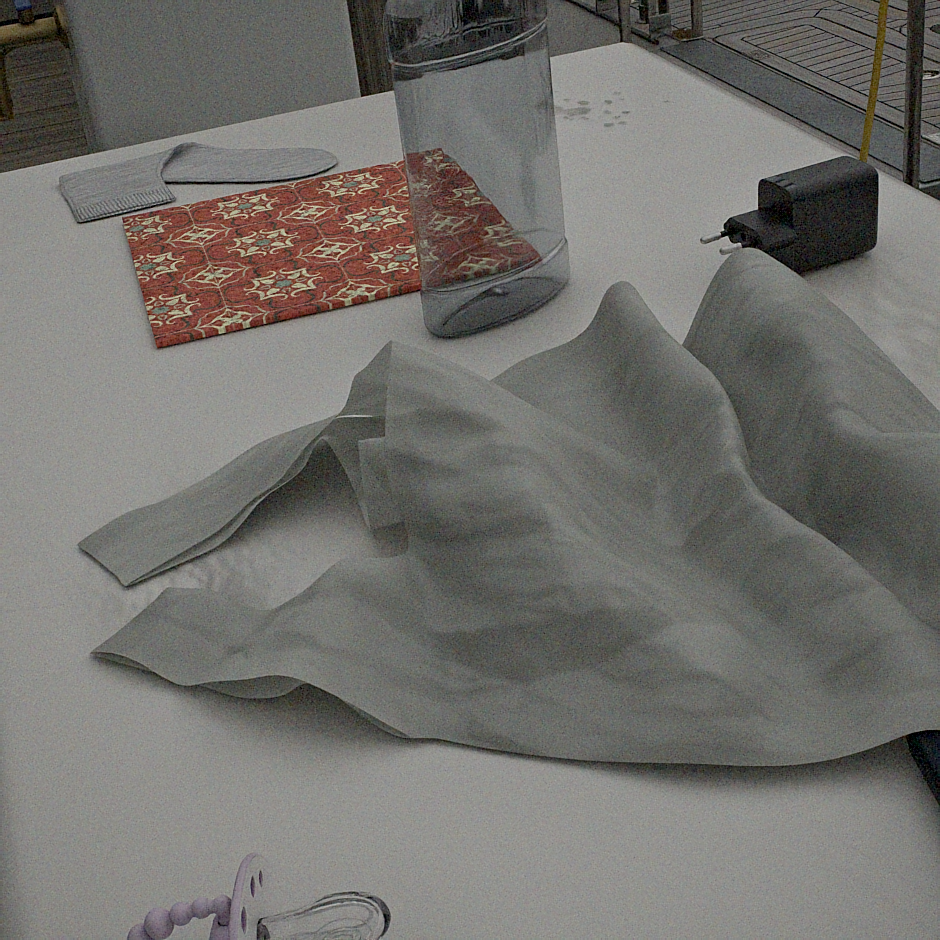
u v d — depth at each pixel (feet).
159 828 1.528
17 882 1.492
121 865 1.488
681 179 2.931
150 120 5.115
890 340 2.257
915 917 1.322
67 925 1.428
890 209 2.686
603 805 1.484
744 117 3.203
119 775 1.605
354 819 1.507
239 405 2.316
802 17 11.003
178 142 3.504
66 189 3.276
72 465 2.211
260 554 1.946
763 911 1.347
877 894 1.349
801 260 2.457
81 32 4.924
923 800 1.441
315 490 2.070
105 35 4.949
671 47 10.676
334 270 2.701
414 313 2.534
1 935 1.448
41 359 2.545
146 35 4.991
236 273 2.741
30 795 1.594
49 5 13.366
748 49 10.467
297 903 1.419
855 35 10.465
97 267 2.881
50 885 1.476
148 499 2.100
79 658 1.795
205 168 3.286
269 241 2.860
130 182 3.253
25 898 1.470
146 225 3.012
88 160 3.463
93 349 2.557
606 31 11.686
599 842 1.442
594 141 3.179
